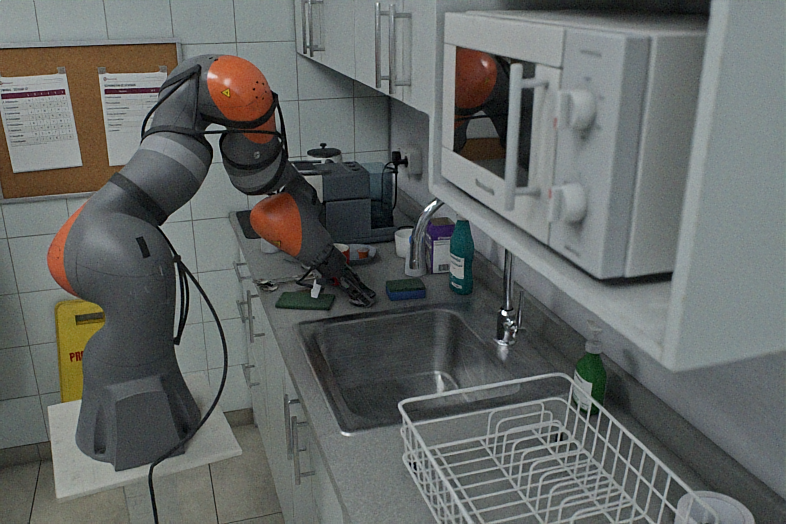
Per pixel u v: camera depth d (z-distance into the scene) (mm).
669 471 1059
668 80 708
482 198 1023
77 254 1279
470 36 999
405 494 1204
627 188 738
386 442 1338
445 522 1078
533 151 869
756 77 572
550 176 838
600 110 729
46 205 2450
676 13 1030
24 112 2318
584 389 1405
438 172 1174
